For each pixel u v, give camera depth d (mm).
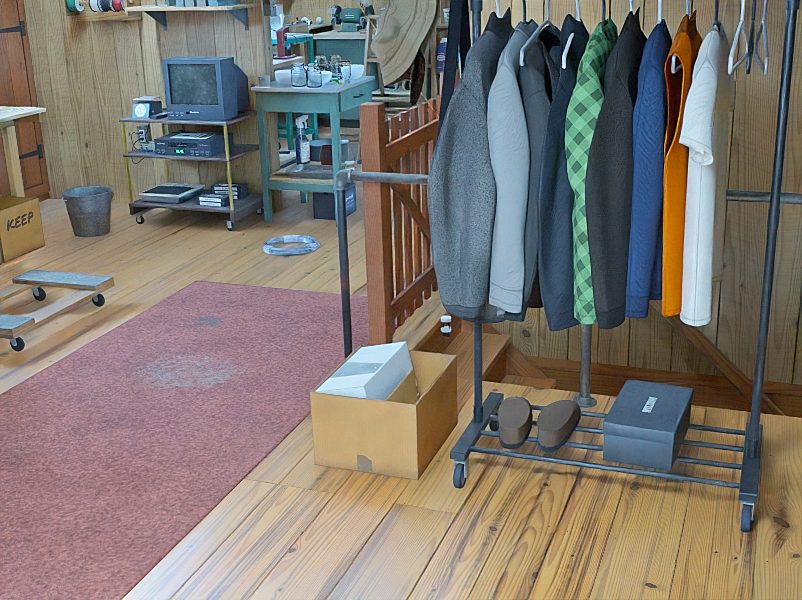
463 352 4554
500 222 2619
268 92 5754
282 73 5787
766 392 4430
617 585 2558
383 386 3185
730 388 4478
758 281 4290
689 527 2798
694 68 2476
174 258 5374
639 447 2863
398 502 2968
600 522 2836
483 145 2620
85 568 2682
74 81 6415
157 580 2633
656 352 4538
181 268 5203
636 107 2505
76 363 4024
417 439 3043
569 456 3202
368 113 3593
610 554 2687
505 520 2860
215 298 4724
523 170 2598
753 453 2893
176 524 2876
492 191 2637
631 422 2873
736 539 2736
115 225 6055
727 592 2517
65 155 6616
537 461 3177
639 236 2505
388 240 3788
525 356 4755
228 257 5365
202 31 6007
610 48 2655
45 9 6323
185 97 5715
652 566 2631
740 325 4374
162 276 5085
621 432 2866
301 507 2956
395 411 3032
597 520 2846
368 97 6029
